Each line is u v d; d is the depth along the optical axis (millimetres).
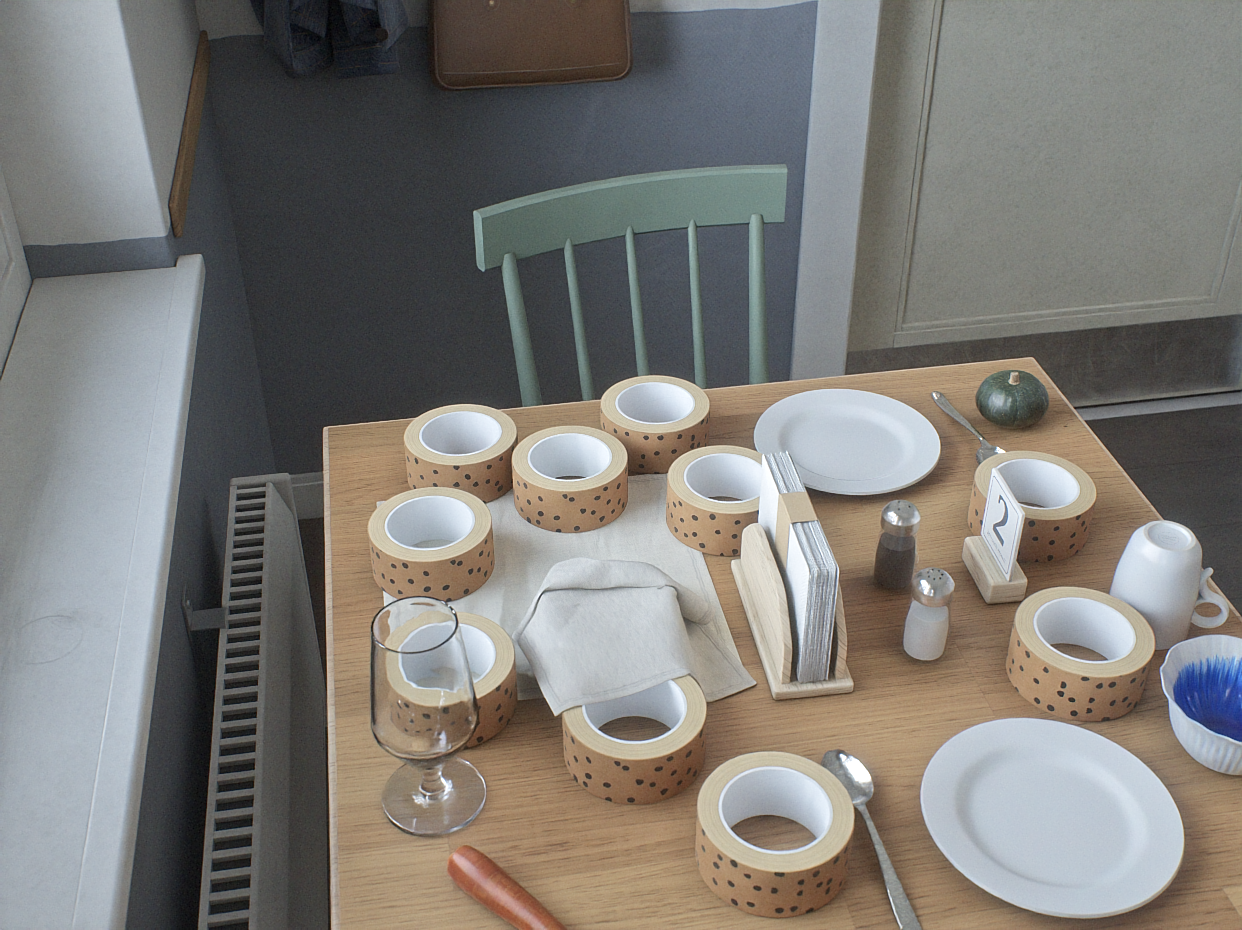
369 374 2478
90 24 1447
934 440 1467
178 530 1456
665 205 1805
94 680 1067
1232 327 2848
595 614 1202
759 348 1883
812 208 2431
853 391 1544
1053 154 2571
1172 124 2579
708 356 2580
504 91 2235
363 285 2381
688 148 2344
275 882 1227
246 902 1184
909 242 2612
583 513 1358
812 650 1168
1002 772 1113
